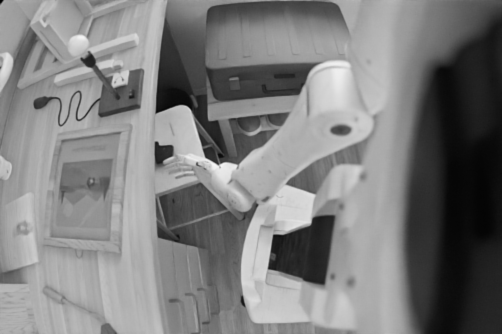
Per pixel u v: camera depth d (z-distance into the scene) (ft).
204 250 4.129
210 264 4.691
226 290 4.595
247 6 3.104
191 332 2.655
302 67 2.958
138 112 2.144
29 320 1.655
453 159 0.292
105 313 1.790
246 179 1.966
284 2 3.125
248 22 3.030
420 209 0.340
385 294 0.376
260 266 3.730
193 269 3.282
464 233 0.270
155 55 2.289
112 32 2.383
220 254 4.729
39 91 2.247
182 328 2.414
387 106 0.467
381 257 0.419
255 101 3.536
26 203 1.914
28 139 2.118
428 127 0.330
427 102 0.333
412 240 0.353
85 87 2.224
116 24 2.411
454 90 0.313
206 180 2.522
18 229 1.858
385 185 0.453
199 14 3.371
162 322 1.802
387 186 0.453
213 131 5.215
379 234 0.443
